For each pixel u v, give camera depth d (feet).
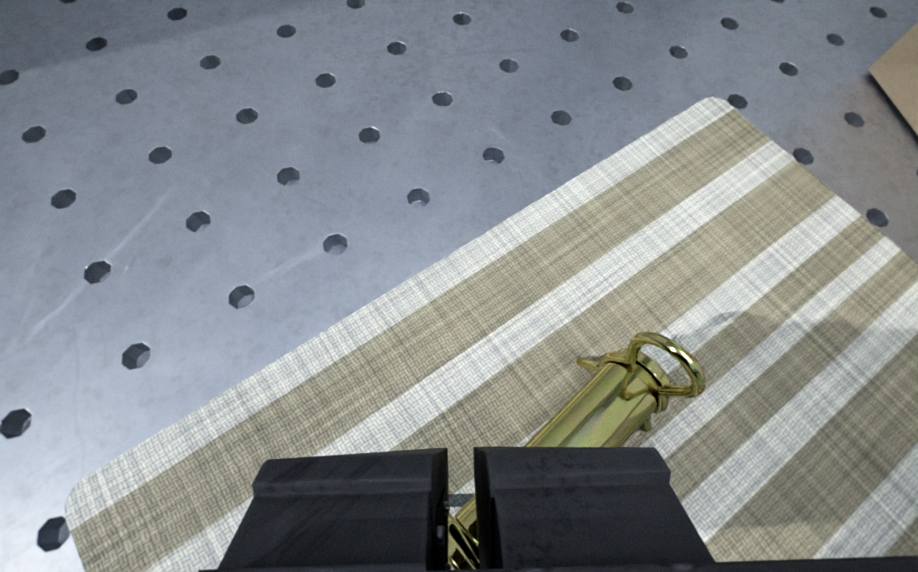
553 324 0.748
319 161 0.864
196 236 0.790
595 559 0.181
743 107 0.983
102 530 0.607
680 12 1.076
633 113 0.945
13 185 0.815
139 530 0.608
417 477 0.216
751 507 0.651
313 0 1.039
